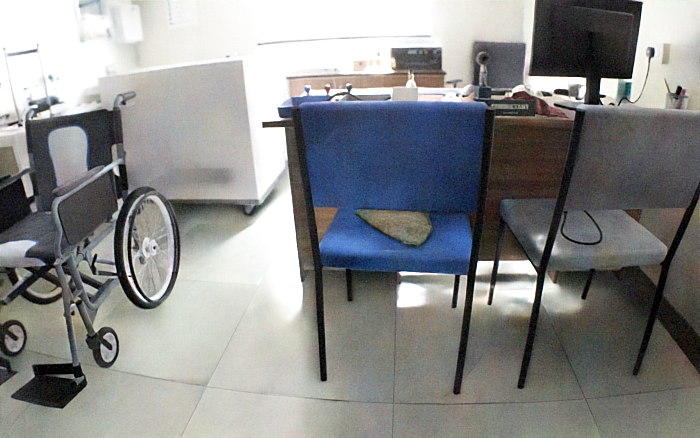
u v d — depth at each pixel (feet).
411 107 2.710
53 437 3.190
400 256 3.506
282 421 3.548
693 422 2.860
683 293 3.849
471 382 3.845
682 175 2.714
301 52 10.762
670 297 4.098
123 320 5.002
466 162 2.829
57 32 7.964
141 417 3.536
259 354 4.425
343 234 3.880
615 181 2.803
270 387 3.957
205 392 3.886
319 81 9.599
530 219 3.938
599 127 2.588
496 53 9.600
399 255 3.510
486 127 2.649
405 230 3.750
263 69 7.746
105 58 9.830
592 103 4.213
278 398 3.817
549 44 4.034
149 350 4.470
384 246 3.621
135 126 7.400
